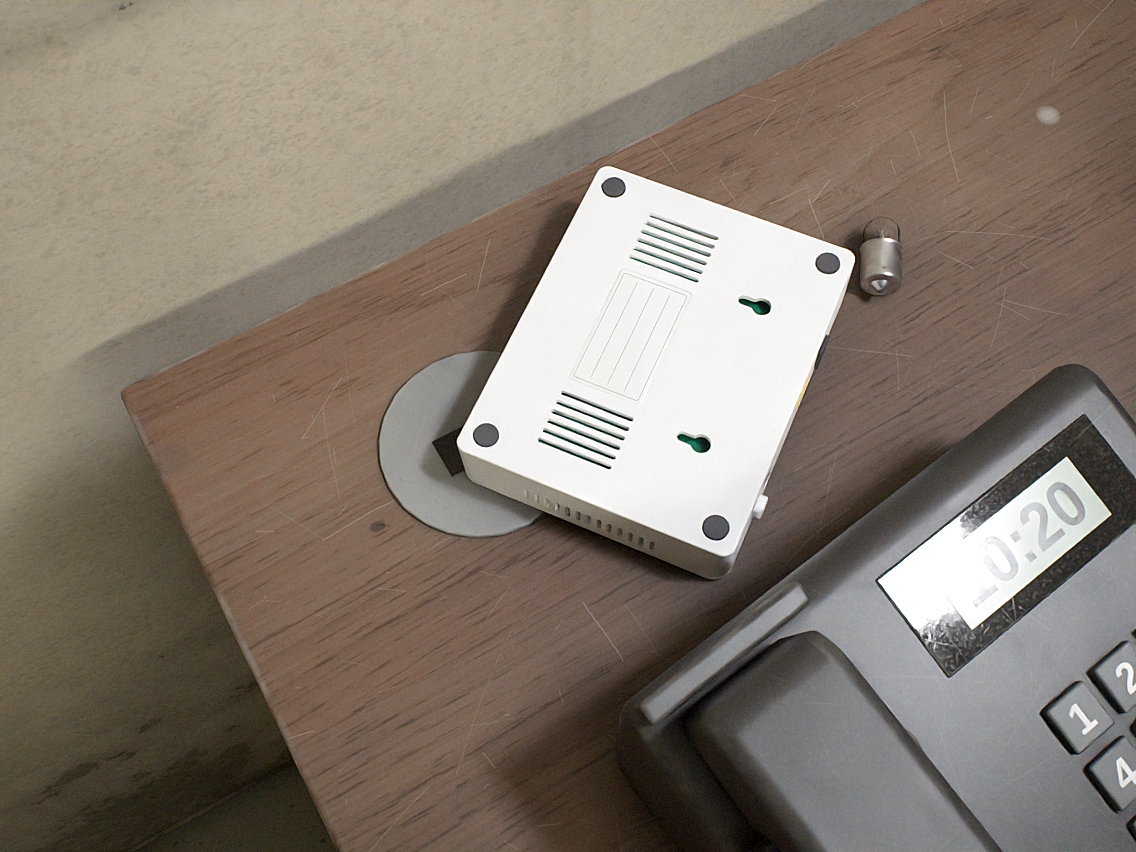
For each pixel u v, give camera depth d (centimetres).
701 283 51.5
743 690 37.7
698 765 39.7
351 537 50.5
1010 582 42.2
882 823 36.5
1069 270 54.6
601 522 48.9
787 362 50.0
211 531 50.7
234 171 55.1
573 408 50.0
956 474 43.0
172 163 52.9
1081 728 41.2
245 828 117.4
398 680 48.1
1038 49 59.4
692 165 57.3
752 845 39.4
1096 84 58.5
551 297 51.4
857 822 36.5
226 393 53.2
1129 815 41.2
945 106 58.2
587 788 46.3
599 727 47.2
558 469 48.4
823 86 58.9
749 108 58.5
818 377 52.8
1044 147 57.2
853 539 42.4
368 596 49.5
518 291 54.8
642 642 48.4
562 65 60.4
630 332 50.7
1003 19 60.2
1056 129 57.6
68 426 63.3
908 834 36.5
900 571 41.8
